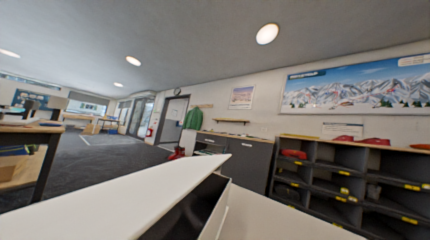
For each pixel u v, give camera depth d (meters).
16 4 1.021
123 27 1.131
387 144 0.725
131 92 3.721
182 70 1.850
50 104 1.166
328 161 1.024
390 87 0.938
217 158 0.174
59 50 1.701
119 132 4.433
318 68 1.243
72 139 2.455
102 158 1.551
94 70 2.290
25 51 1.859
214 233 0.122
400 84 0.913
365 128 0.981
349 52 1.098
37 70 2.707
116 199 0.070
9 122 0.646
